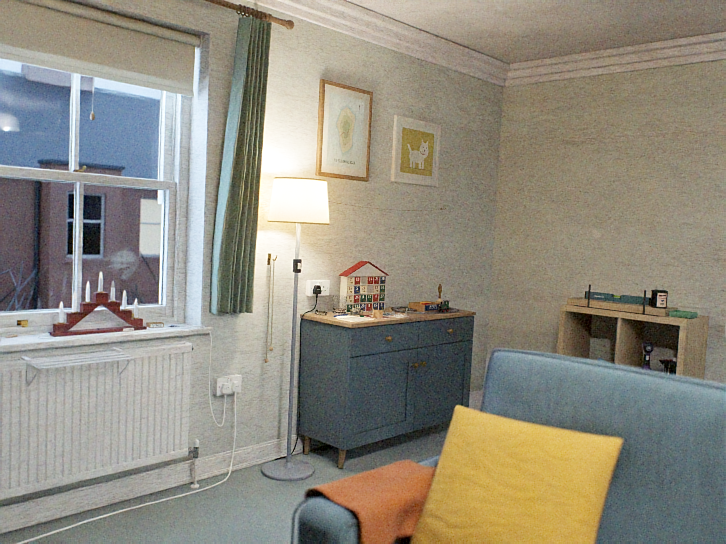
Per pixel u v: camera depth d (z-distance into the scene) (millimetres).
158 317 3291
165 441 3088
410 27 4019
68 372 2734
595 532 1501
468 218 4781
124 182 3110
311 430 3659
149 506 2975
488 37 4195
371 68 3961
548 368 1757
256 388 3544
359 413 3542
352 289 3853
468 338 4190
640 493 1576
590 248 4513
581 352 4401
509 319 4952
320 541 1579
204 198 3225
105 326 3080
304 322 3686
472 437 1698
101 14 2855
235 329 3416
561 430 1645
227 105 3273
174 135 3323
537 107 4769
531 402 1770
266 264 3524
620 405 1618
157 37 3085
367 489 1725
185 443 3165
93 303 2937
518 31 4041
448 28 4051
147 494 3102
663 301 3885
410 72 4210
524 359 1815
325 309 3854
